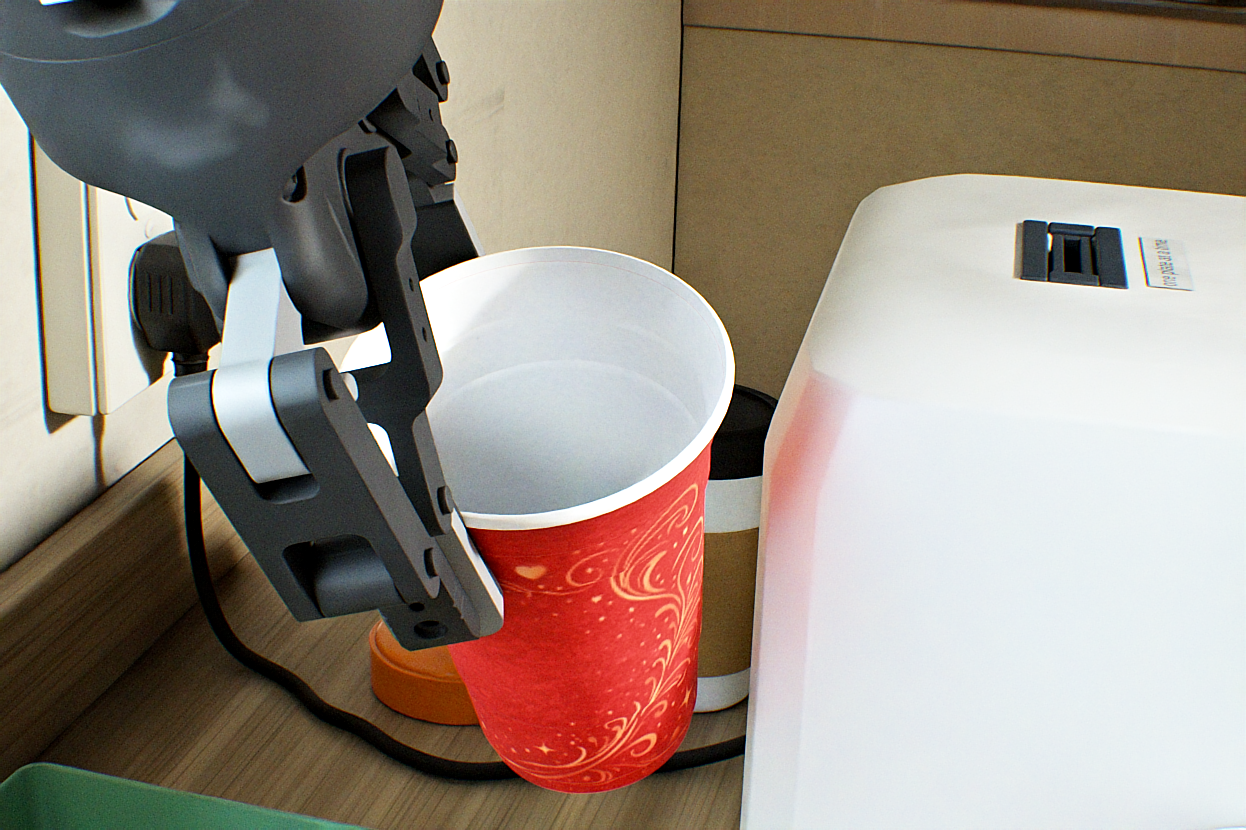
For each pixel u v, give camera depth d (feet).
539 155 4.151
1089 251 1.685
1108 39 5.143
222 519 2.580
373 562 1.105
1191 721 1.392
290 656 2.406
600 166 4.685
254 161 0.998
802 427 1.433
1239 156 5.169
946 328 1.459
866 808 1.468
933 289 1.555
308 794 2.103
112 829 1.883
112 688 2.307
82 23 0.929
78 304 2.158
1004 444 1.372
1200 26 5.076
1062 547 1.370
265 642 2.439
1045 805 1.435
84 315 2.162
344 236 1.093
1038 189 1.898
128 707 2.266
